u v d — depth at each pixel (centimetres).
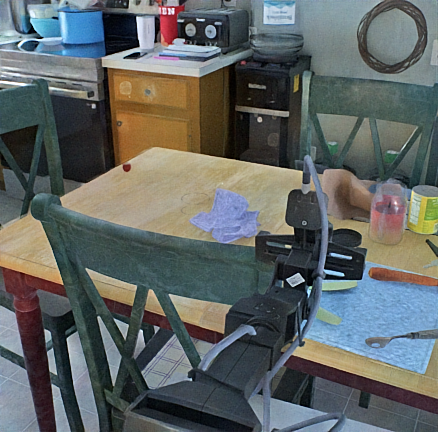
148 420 43.3
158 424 42.9
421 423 192.0
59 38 322.3
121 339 121.2
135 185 177.3
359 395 203.9
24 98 196.9
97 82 286.7
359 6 281.8
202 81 270.6
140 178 182.5
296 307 65.6
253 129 303.5
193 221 153.1
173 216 157.4
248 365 53.9
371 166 309.8
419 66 279.9
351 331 110.2
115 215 158.1
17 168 198.8
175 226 151.9
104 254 107.3
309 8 292.9
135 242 99.4
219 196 159.0
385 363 102.6
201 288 101.5
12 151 329.7
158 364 148.4
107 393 132.4
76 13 313.8
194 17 289.9
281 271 74.0
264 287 96.4
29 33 343.9
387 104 204.2
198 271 99.3
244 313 63.0
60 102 299.7
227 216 150.1
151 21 289.8
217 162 195.4
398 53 282.0
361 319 113.7
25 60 299.3
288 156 292.8
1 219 333.6
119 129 296.6
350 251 75.8
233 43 292.2
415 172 202.0
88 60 281.3
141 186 176.6
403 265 133.3
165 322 130.1
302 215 72.0
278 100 278.7
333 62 297.8
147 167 191.3
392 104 203.3
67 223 106.8
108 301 136.0
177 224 152.9
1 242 144.2
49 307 171.2
